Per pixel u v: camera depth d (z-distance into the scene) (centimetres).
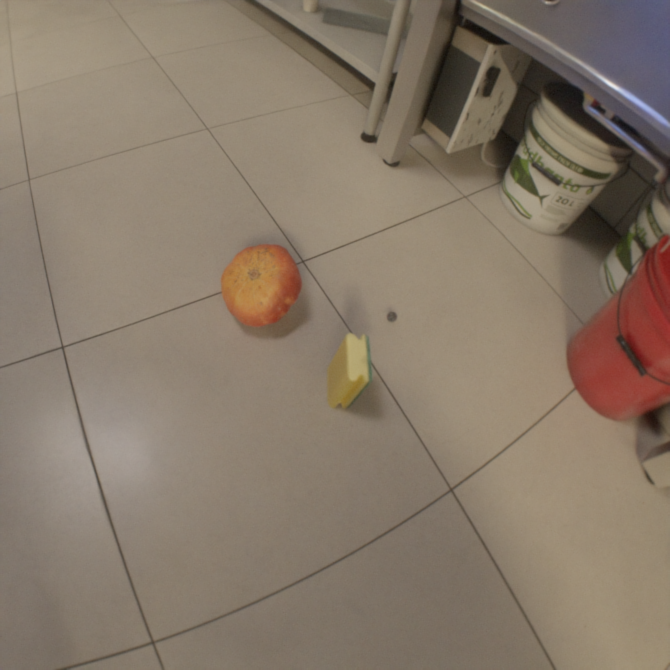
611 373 64.6
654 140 53.6
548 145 90.0
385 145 120.7
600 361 67.6
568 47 64.2
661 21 45.2
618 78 56.6
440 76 105.6
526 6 69.4
